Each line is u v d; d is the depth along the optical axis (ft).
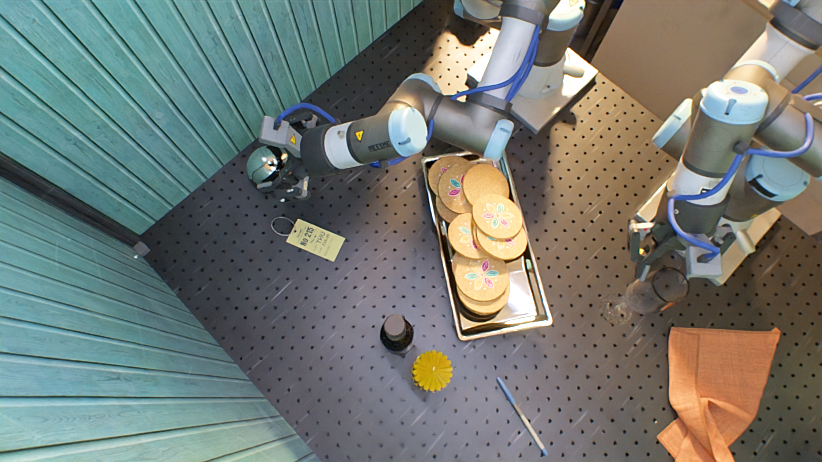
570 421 2.995
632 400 2.997
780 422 2.958
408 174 3.424
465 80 3.634
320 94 3.606
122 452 1.283
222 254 3.267
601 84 3.620
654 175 3.414
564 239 3.287
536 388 3.057
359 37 3.567
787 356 3.067
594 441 2.933
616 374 3.041
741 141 1.924
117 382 1.567
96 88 2.312
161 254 3.268
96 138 2.508
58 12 1.958
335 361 3.069
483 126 2.417
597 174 3.418
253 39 2.823
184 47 2.514
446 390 3.018
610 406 2.988
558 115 3.549
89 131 2.449
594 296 3.178
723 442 2.905
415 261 3.248
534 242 3.282
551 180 3.407
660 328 3.119
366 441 2.938
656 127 3.519
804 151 1.947
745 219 2.924
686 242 2.201
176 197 3.311
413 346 3.132
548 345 3.092
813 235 6.267
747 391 2.988
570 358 3.069
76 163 2.526
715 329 3.111
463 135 2.446
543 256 3.254
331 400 3.004
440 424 2.963
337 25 3.289
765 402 2.991
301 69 3.335
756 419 2.964
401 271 3.229
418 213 3.343
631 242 2.402
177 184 3.224
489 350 3.084
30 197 2.309
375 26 3.617
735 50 4.752
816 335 3.102
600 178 3.410
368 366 3.060
